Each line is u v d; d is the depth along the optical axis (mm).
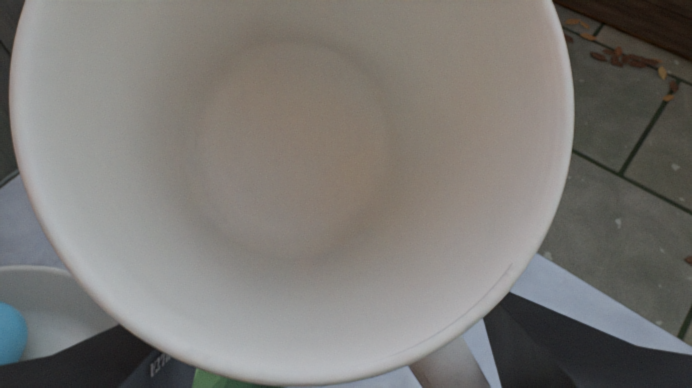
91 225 76
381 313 92
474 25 94
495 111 97
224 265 122
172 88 129
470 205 101
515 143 89
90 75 85
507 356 113
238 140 160
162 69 117
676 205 1449
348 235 161
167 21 105
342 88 163
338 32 141
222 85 156
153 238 99
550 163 80
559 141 79
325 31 143
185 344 73
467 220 99
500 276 79
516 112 89
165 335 73
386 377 365
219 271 114
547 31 79
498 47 90
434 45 112
